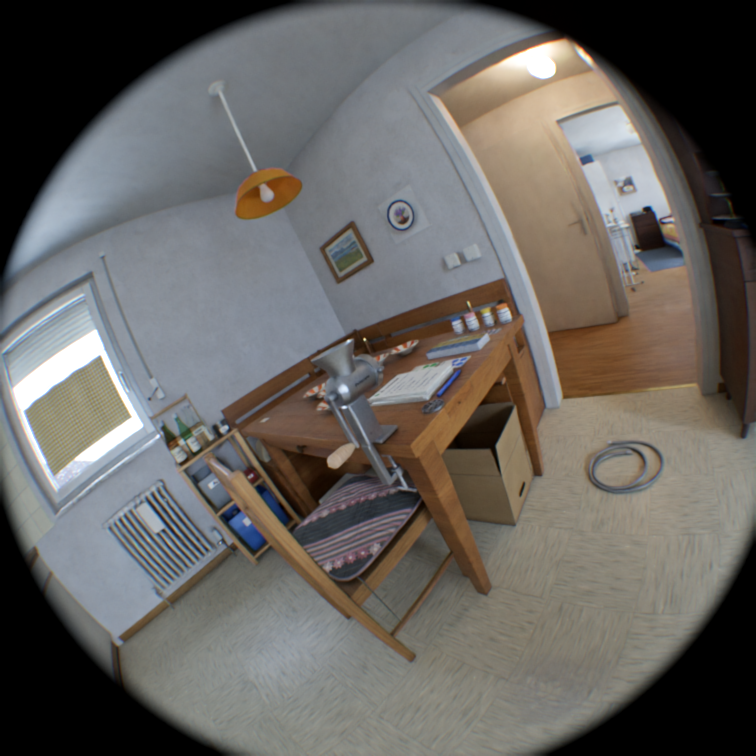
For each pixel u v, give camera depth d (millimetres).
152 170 1065
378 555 683
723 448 672
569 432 1390
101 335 1287
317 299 2398
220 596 1299
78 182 671
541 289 2651
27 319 875
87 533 1044
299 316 2271
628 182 4082
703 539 496
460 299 1666
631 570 614
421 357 1102
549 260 2425
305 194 1984
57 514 902
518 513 1083
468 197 1339
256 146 1453
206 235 1750
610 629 495
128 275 1371
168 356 1571
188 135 991
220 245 1829
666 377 1262
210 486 1410
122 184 979
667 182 661
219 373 1808
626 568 632
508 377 1097
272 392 2014
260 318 2041
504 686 508
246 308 1968
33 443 903
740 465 547
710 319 803
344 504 908
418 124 1226
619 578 620
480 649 658
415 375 842
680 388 1118
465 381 700
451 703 517
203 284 1746
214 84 722
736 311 541
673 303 1933
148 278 1471
